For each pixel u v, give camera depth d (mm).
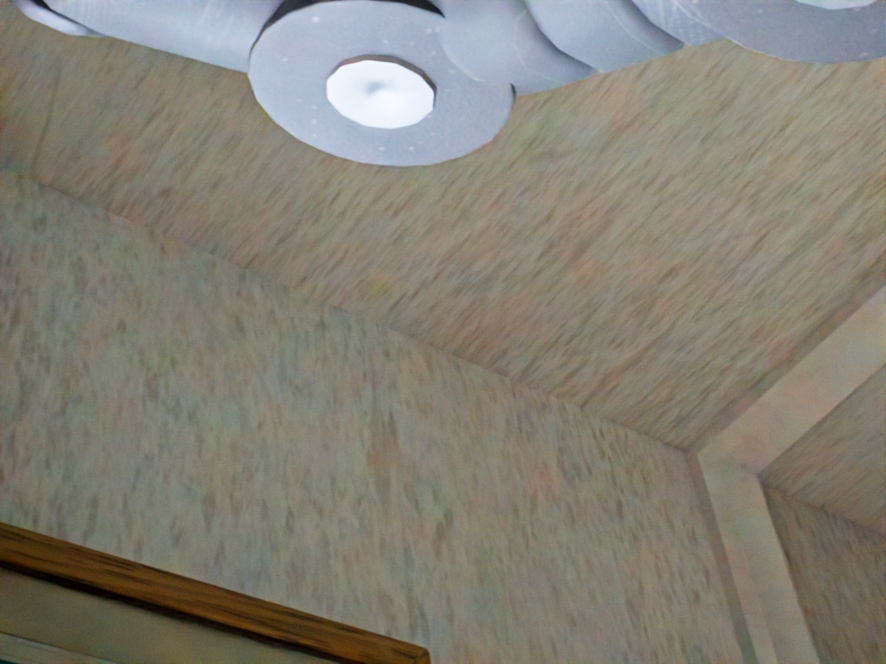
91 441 690
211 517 704
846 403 998
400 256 858
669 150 838
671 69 803
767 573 930
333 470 778
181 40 113
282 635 652
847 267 917
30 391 688
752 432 983
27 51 738
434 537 791
